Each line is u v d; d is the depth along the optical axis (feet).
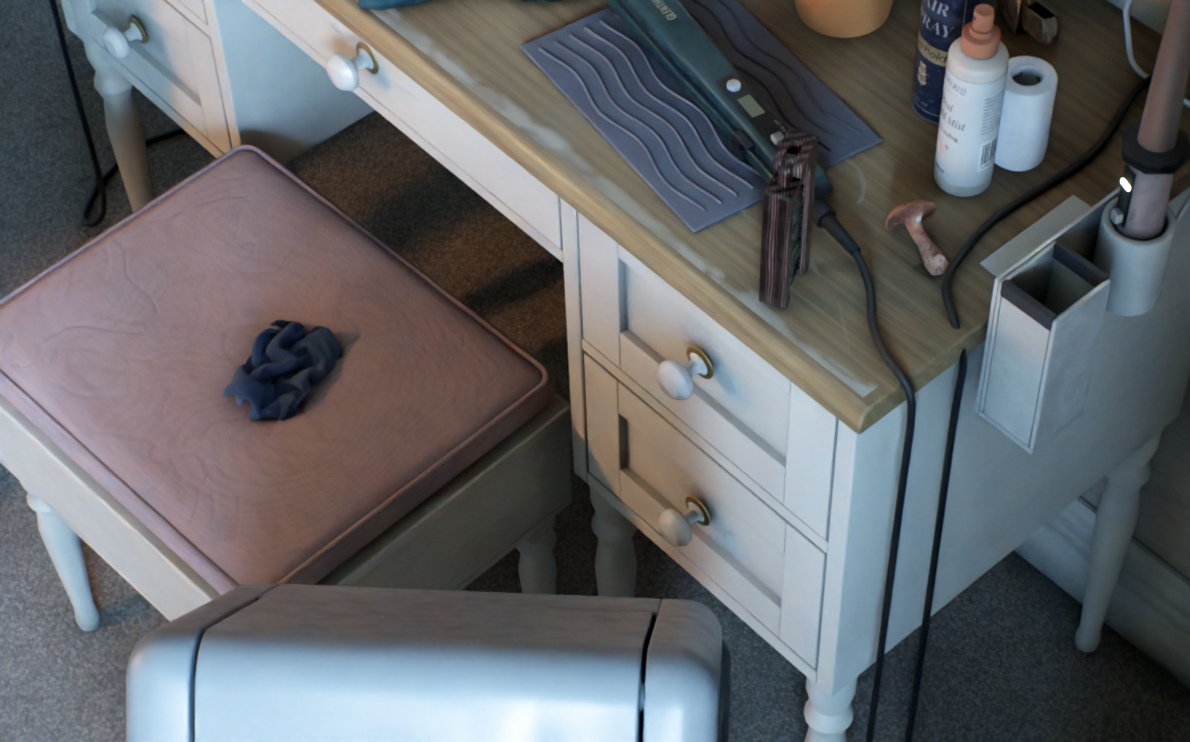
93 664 7.924
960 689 7.788
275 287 6.942
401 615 4.982
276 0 6.720
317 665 4.593
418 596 5.328
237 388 6.556
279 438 6.532
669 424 6.257
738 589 6.471
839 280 5.590
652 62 6.068
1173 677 7.814
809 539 6.009
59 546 7.606
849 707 6.616
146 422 6.615
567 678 4.564
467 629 4.794
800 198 5.370
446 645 4.623
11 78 9.763
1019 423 5.625
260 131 7.556
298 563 6.329
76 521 7.082
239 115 7.446
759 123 5.742
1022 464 6.355
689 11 6.183
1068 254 5.421
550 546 7.311
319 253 7.010
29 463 7.098
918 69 5.840
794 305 5.543
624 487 6.685
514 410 6.655
